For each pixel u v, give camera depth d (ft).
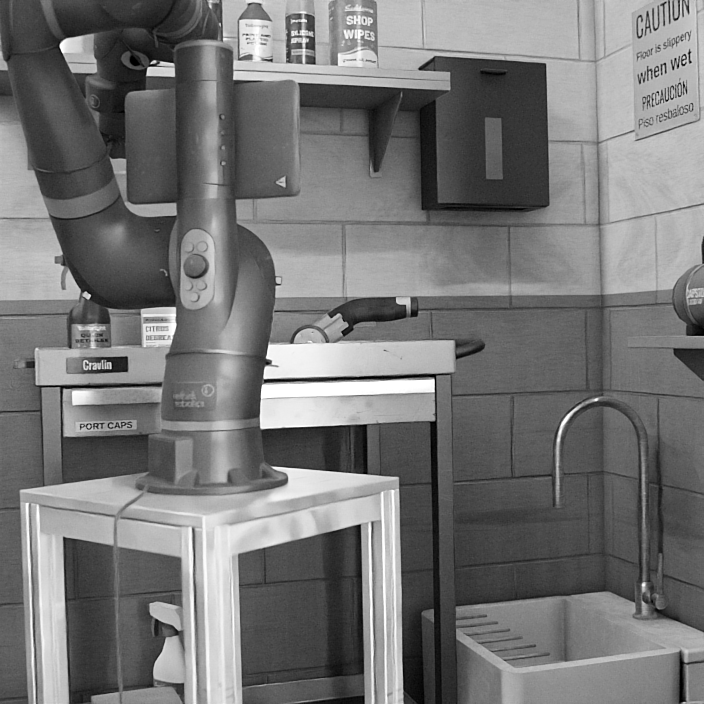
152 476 4.776
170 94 4.888
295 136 4.777
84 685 7.387
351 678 7.848
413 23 8.077
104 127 5.943
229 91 4.746
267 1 7.741
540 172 7.996
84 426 5.765
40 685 4.655
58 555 4.712
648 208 7.873
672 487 7.647
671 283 7.611
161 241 4.915
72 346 6.846
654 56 7.707
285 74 7.046
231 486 4.508
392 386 6.173
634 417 7.620
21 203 7.244
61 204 4.809
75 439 7.361
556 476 7.446
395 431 8.055
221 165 4.704
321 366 6.155
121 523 4.280
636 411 8.093
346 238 7.934
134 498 4.312
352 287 7.951
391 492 4.905
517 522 8.361
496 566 8.311
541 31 8.395
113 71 5.712
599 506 8.575
